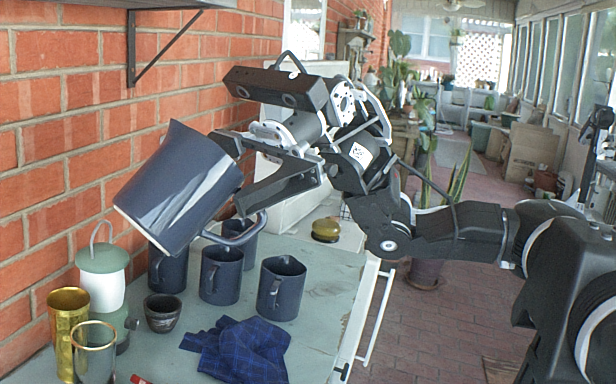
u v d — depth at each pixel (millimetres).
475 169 4900
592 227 320
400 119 3100
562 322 309
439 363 1815
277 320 842
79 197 805
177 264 929
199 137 414
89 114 779
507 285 2369
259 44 1442
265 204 431
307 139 466
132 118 894
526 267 428
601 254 284
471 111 7595
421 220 556
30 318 759
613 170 2109
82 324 637
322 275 1013
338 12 2659
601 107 1981
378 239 549
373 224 537
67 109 730
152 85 930
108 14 764
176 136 431
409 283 2514
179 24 974
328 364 721
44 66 667
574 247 310
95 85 777
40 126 687
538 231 413
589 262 291
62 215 776
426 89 8047
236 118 1383
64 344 680
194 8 739
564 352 305
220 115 1268
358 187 514
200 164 407
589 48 3406
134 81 849
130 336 828
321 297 923
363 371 1837
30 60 642
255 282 998
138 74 879
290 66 1096
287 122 462
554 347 313
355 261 1070
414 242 532
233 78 484
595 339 255
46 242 760
